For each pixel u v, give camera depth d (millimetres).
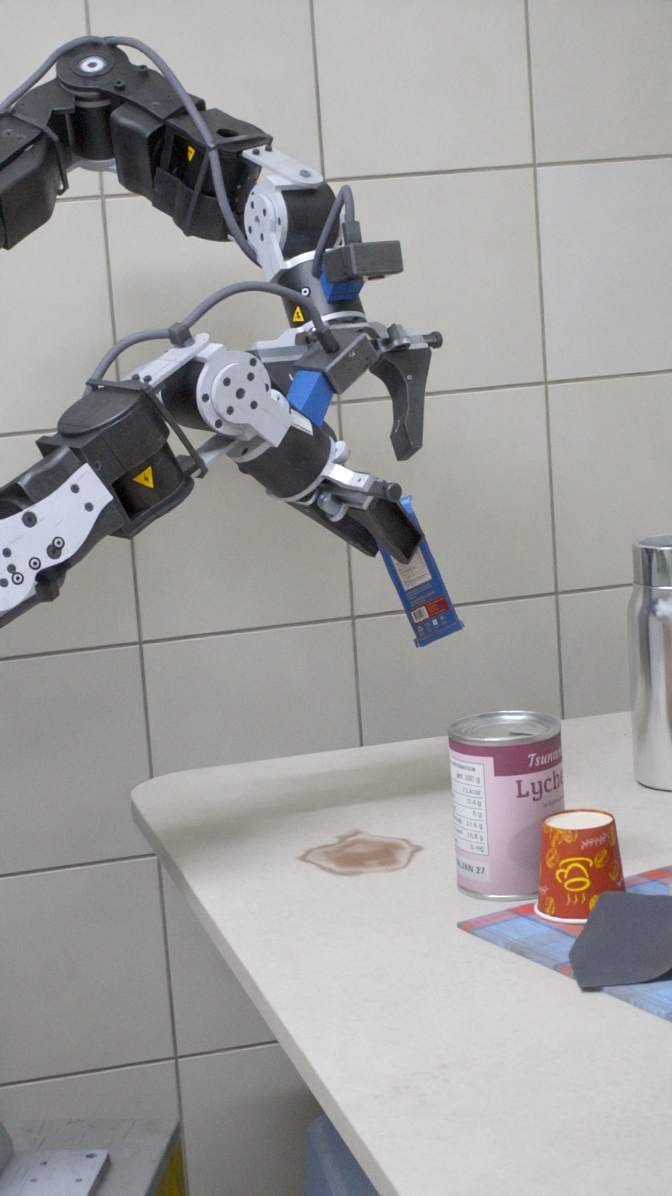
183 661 2162
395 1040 1330
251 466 1608
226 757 2188
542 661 2251
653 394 2233
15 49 2032
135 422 1518
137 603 2143
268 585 2170
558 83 2159
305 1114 2268
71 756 2150
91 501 1497
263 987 1428
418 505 2193
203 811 1814
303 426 1610
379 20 2107
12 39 2030
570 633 2253
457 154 2146
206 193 1794
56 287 2075
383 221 2139
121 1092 2217
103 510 1505
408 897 1577
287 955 1482
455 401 2185
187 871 1667
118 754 2161
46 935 2173
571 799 1778
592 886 1488
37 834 2154
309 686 2196
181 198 1805
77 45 1859
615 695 2276
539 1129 1199
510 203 2166
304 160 2112
